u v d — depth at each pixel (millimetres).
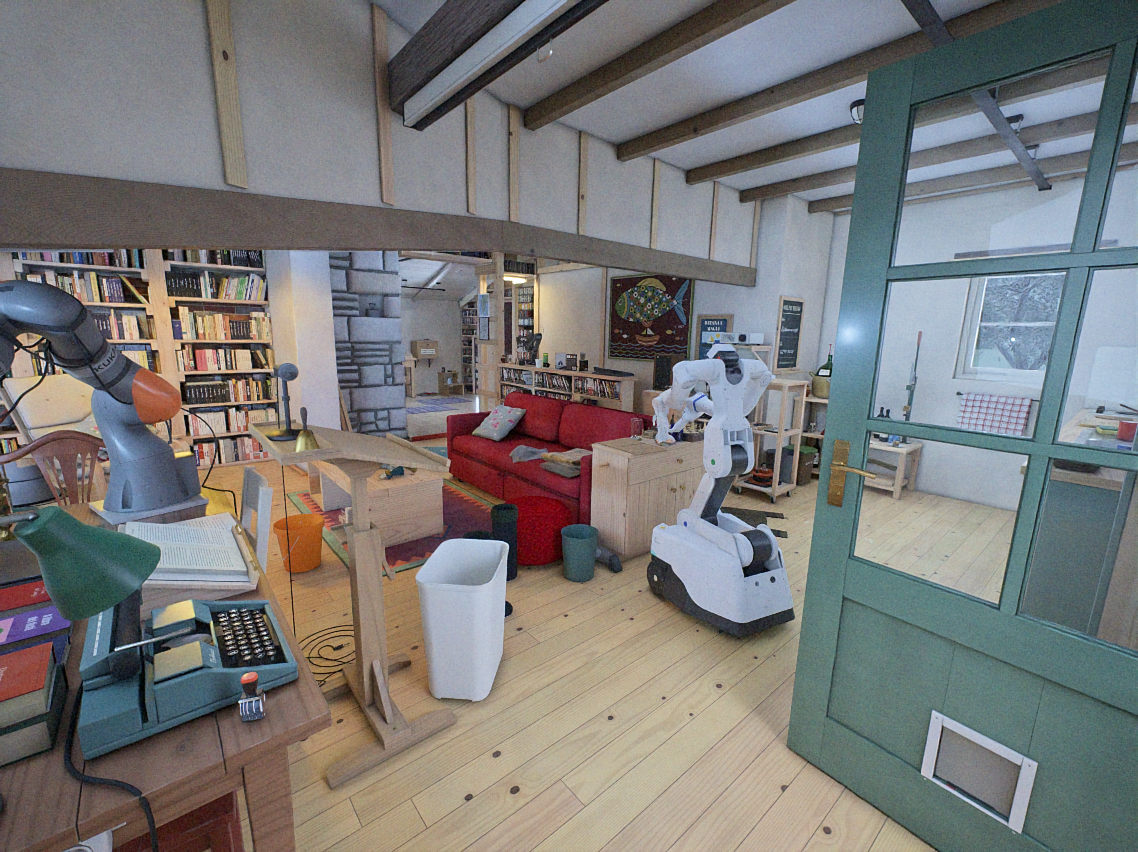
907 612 1342
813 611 1551
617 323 5897
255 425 1625
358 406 5702
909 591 1333
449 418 4552
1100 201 990
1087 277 1022
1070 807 1128
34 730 725
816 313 4930
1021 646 1160
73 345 1361
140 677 812
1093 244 1004
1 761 708
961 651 1262
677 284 5179
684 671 2049
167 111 1334
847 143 2890
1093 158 992
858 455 1399
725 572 2256
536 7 1276
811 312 4856
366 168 1924
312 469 3990
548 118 2633
